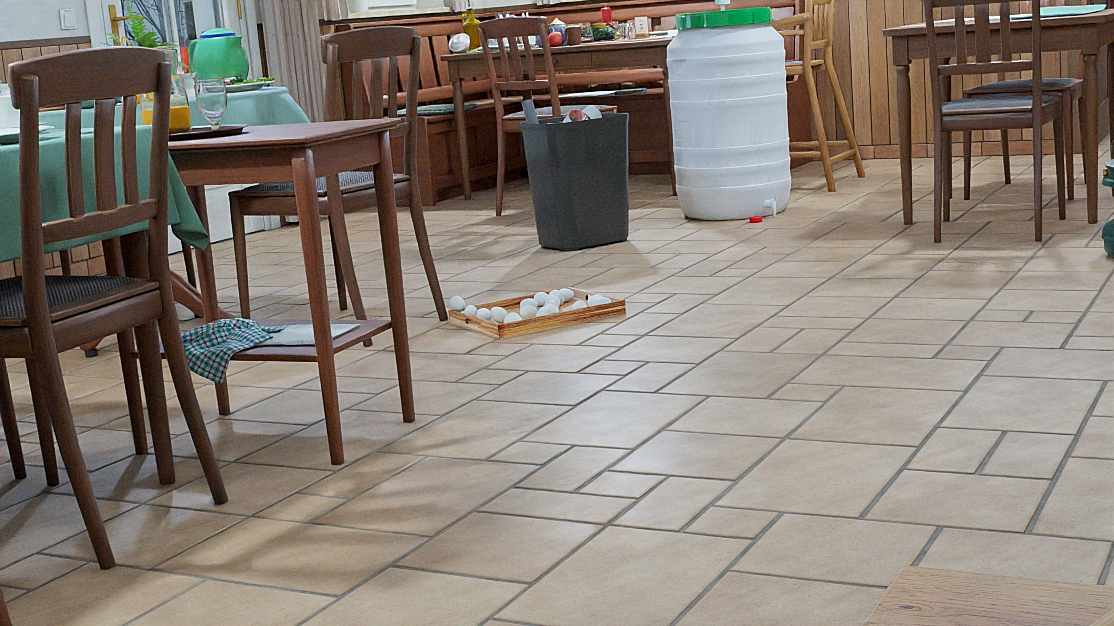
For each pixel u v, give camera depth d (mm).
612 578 2325
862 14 7635
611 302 4314
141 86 2649
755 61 5874
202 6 6903
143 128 2868
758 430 3057
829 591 2202
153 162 2748
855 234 5417
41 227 2465
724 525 2519
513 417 3319
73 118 2497
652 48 6828
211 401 3705
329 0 7185
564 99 7997
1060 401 3079
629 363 3732
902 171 5495
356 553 2533
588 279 4971
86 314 2608
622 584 2297
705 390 3409
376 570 2446
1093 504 2466
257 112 4190
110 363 4263
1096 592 1049
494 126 7933
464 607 2259
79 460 2536
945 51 5322
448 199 7583
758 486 2707
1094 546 2285
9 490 3078
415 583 2374
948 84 6008
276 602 2342
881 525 2455
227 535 2681
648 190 7248
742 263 5017
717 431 3075
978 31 4914
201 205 3450
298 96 6956
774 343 3816
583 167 5529
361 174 4393
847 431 2997
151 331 2956
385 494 2843
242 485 2978
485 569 2409
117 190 2797
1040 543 2317
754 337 3902
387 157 3228
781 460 2846
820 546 2385
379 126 3154
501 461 2998
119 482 3070
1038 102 4920
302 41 6935
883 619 1035
